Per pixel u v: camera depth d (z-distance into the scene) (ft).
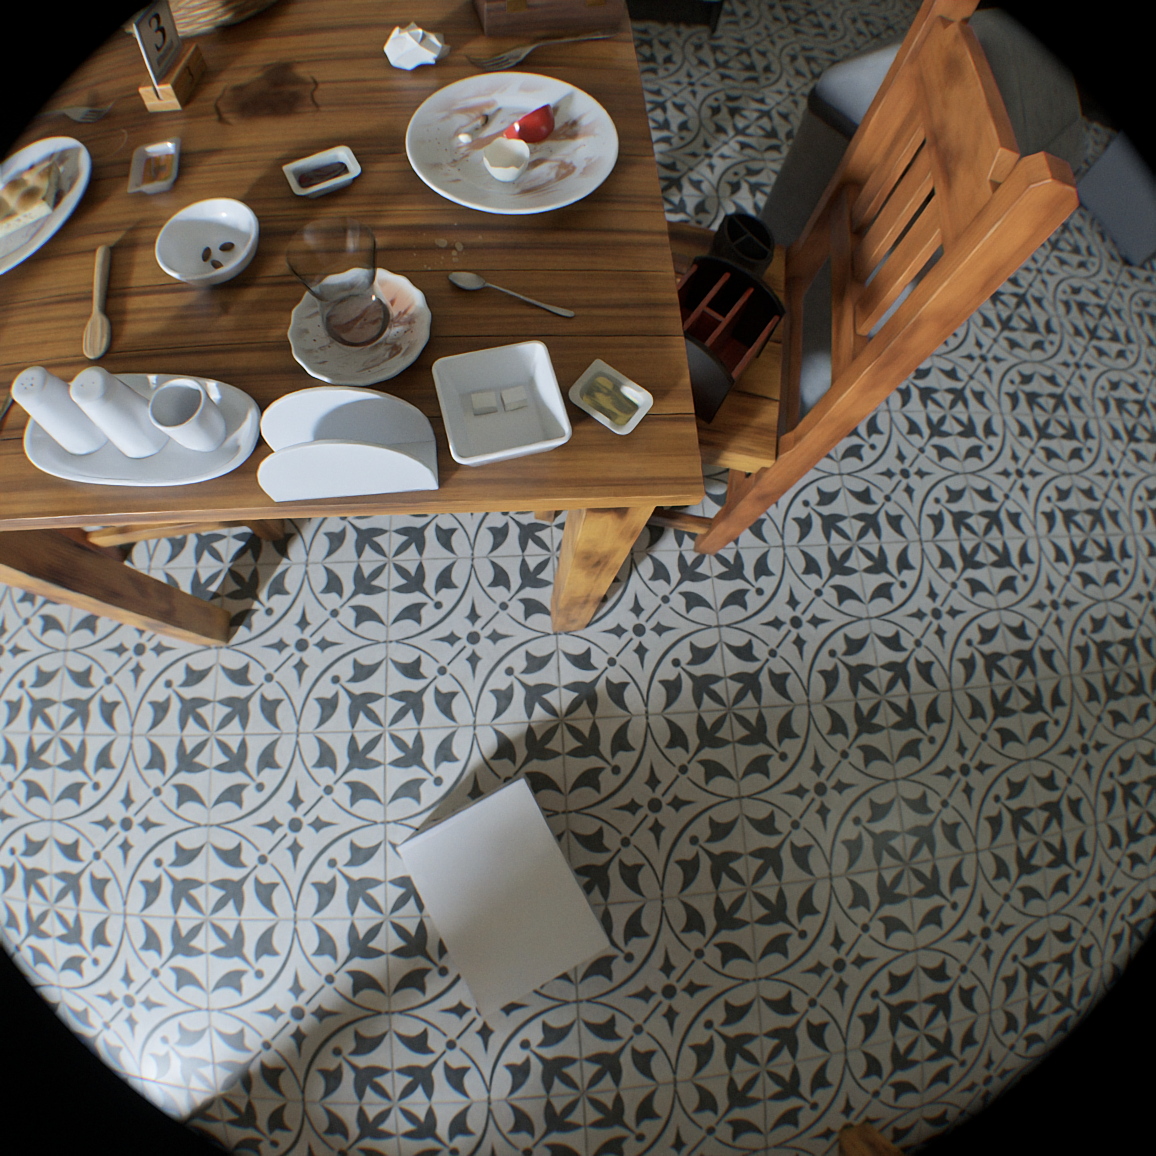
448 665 3.762
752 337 2.754
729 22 5.985
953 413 4.633
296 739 3.560
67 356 1.493
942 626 4.095
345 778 3.519
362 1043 3.092
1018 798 3.776
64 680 3.524
